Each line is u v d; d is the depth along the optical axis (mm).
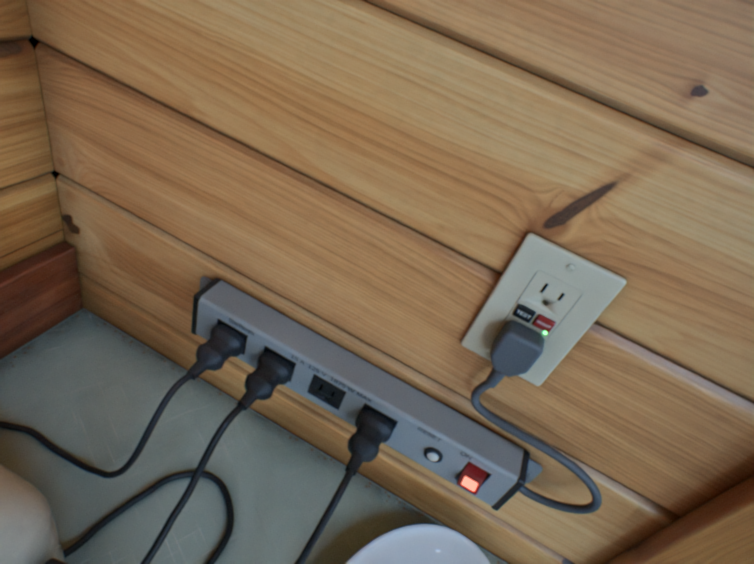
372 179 338
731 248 269
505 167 296
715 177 255
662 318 305
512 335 328
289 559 445
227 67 339
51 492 430
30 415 475
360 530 483
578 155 276
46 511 278
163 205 439
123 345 564
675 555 377
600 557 443
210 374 552
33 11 384
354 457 379
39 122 438
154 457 478
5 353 508
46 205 488
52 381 507
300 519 474
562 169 283
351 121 322
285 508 478
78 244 526
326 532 472
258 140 360
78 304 573
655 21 232
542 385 370
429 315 380
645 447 361
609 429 366
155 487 453
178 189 421
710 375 312
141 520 434
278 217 391
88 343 553
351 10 286
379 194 342
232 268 454
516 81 270
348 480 361
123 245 494
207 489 470
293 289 427
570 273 308
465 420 413
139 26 351
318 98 323
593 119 264
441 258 349
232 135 368
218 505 462
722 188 256
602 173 276
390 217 353
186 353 550
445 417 409
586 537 437
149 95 382
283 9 302
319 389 426
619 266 299
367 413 405
